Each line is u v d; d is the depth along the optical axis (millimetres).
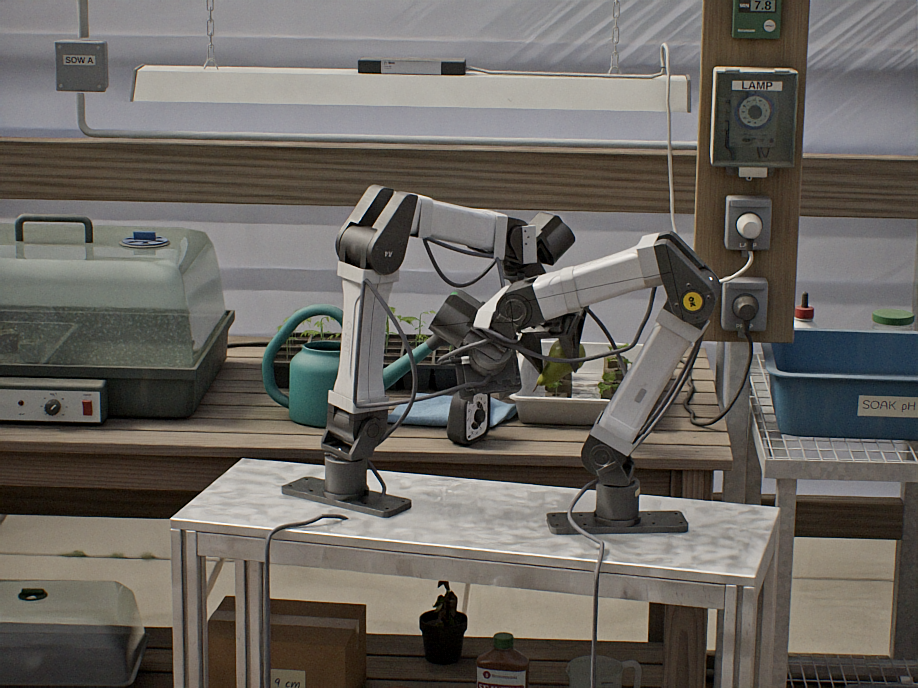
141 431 3528
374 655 4095
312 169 4107
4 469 3530
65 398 3531
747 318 3522
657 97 3606
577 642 4156
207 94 3637
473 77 3633
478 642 4150
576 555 3038
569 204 4098
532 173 4087
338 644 3741
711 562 3017
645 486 3480
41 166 4133
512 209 4108
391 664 4042
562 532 3120
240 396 3735
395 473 3388
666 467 3430
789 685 4350
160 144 4111
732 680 3011
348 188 4112
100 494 4286
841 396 3507
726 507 3247
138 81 3652
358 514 3197
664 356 3063
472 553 3064
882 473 3414
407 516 3191
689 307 3018
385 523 3160
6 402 3538
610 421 3093
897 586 4269
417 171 4098
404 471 3495
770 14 3459
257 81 3644
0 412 3543
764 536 3124
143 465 3516
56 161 4129
